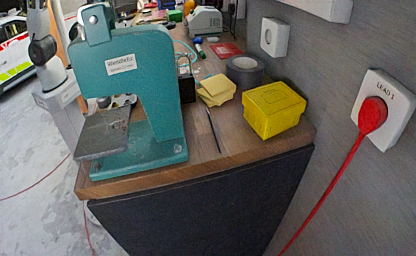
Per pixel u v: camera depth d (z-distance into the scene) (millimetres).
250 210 522
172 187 371
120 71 278
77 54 240
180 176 372
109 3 245
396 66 201
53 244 1046
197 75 616
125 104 502
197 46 765
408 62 180
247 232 622
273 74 582
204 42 849
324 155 407
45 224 1145
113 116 377
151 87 310
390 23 193
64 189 1394
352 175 324
